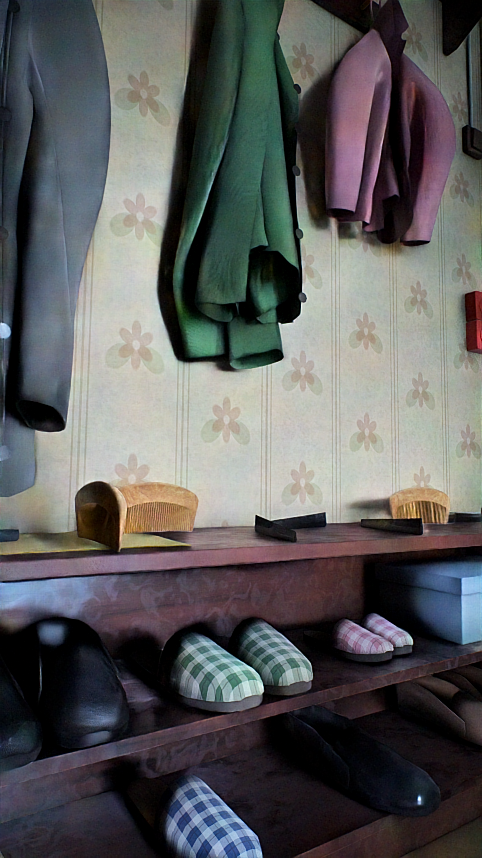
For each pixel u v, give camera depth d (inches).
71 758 21.94
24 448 29.32
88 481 33.95
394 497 41.64
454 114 57.48
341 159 42.36
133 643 34.48
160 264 37.70
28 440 29.81
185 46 40.07
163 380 37.20
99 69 32.94
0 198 26.49
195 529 36.07
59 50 32.24
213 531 34.68
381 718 43.84
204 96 37.04
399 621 42.26
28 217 28.33
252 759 37.01
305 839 28.68
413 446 50.33
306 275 44.80
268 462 41.42
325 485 44.29
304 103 46.05
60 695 23.46
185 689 26.70
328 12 48.39
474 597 38.76
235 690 25.72
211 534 32.53
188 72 40.05
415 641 38.47
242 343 37.70
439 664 34.10
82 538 28.82
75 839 28.45
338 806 31.68
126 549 24.47
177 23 39.84
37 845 27.94
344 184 42.66
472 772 35.67
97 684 24.13
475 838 34.40
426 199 47.17
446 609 38.93
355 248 48.10
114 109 36.68
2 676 24.01
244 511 39.95
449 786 33.96
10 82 27.16
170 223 38.35
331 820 30.34
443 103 46.45
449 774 35.39
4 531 26.67
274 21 38.05
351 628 35.07
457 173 57.02
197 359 38.74
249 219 33.36
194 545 26.45
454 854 32.87
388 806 30.86
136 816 30.18
